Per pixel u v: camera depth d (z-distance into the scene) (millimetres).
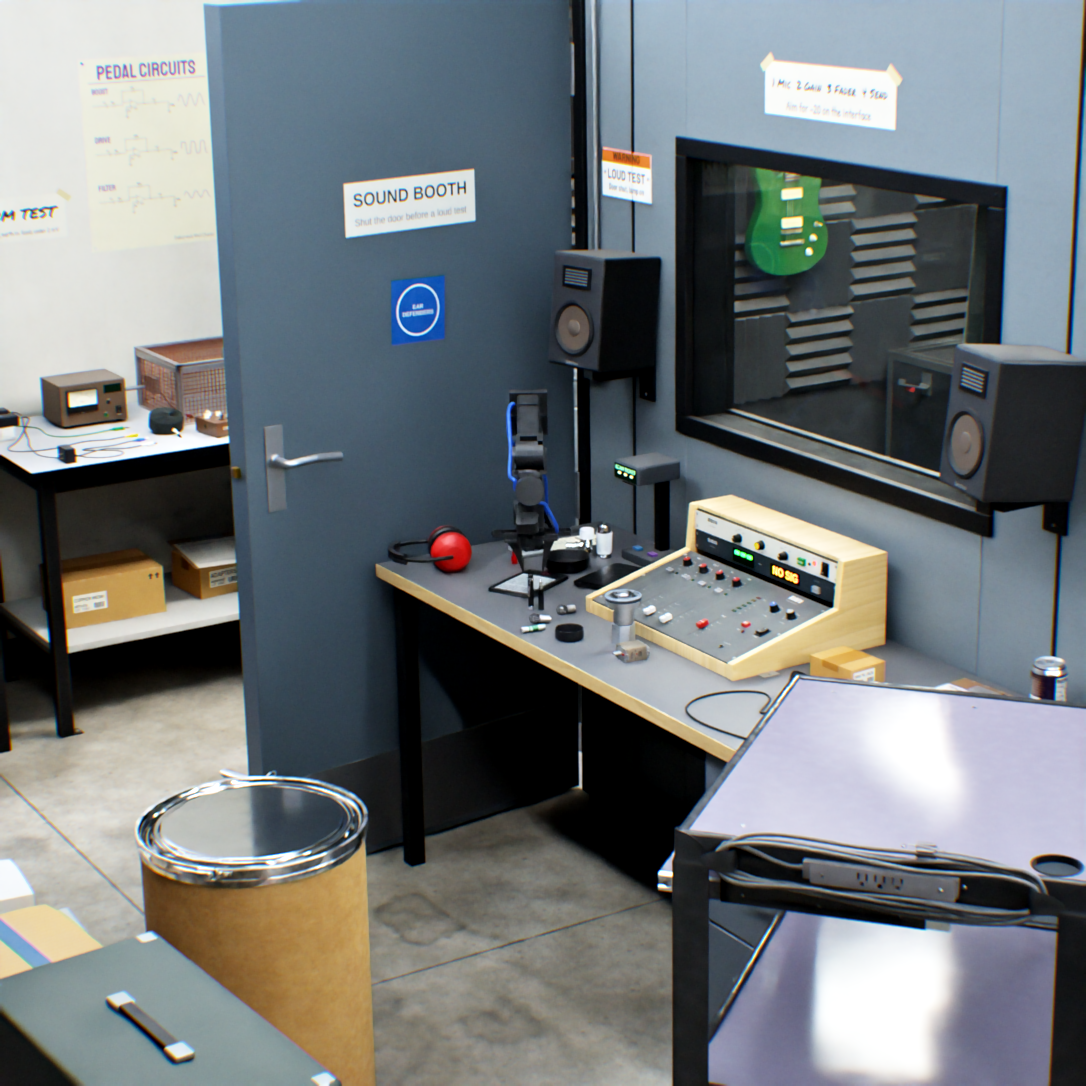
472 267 5327
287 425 5106
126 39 6590
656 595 4839
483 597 5020
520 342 5464
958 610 4519
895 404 8153
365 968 4164
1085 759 3295
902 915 2974
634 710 4405
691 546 5006
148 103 6669
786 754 3336
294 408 5108
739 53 4826
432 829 5629
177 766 6107
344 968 4084
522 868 5447
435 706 5549
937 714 3480
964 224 8255
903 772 3261
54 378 6577
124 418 6641
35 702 6598
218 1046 3405
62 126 6551
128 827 5723
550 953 5019
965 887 2939
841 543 4678
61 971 3647
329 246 5071
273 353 5042
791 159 4719
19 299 6606
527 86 5310
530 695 5731
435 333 5302
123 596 6511
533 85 5320
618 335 5151
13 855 5572
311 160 4993
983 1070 3200
